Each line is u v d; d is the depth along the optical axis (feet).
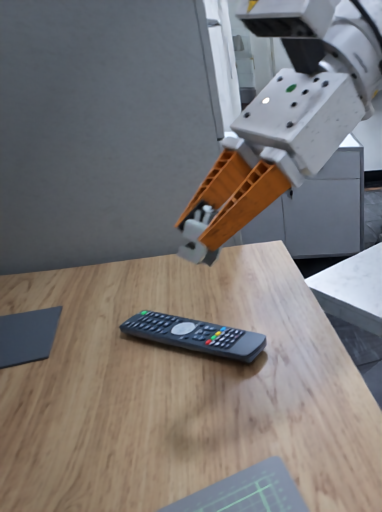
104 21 2.149
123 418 1.502
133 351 1.836
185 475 1.307
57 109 2.225
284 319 2.085
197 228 1.102
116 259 2.664
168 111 2.413
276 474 1.309
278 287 2.371
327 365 1.782
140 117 2.372
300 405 1.576
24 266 2.487
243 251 2.790
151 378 1.688
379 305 3.007
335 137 1.154
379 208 11.494
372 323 2.956
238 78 22.168
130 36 2.204
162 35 2.249
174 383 1.666
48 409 1.536
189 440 1.425
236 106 11.544
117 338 1.915
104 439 1.420
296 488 1.269
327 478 1.310
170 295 2.263
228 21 10.600
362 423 1.506
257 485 1.274
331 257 8.592
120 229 2.594
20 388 1.629
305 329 2.013
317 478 1.309
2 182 2.282
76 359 1.780
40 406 1.548
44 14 2.083
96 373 1.706
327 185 7.350
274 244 2.909
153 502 1.227
